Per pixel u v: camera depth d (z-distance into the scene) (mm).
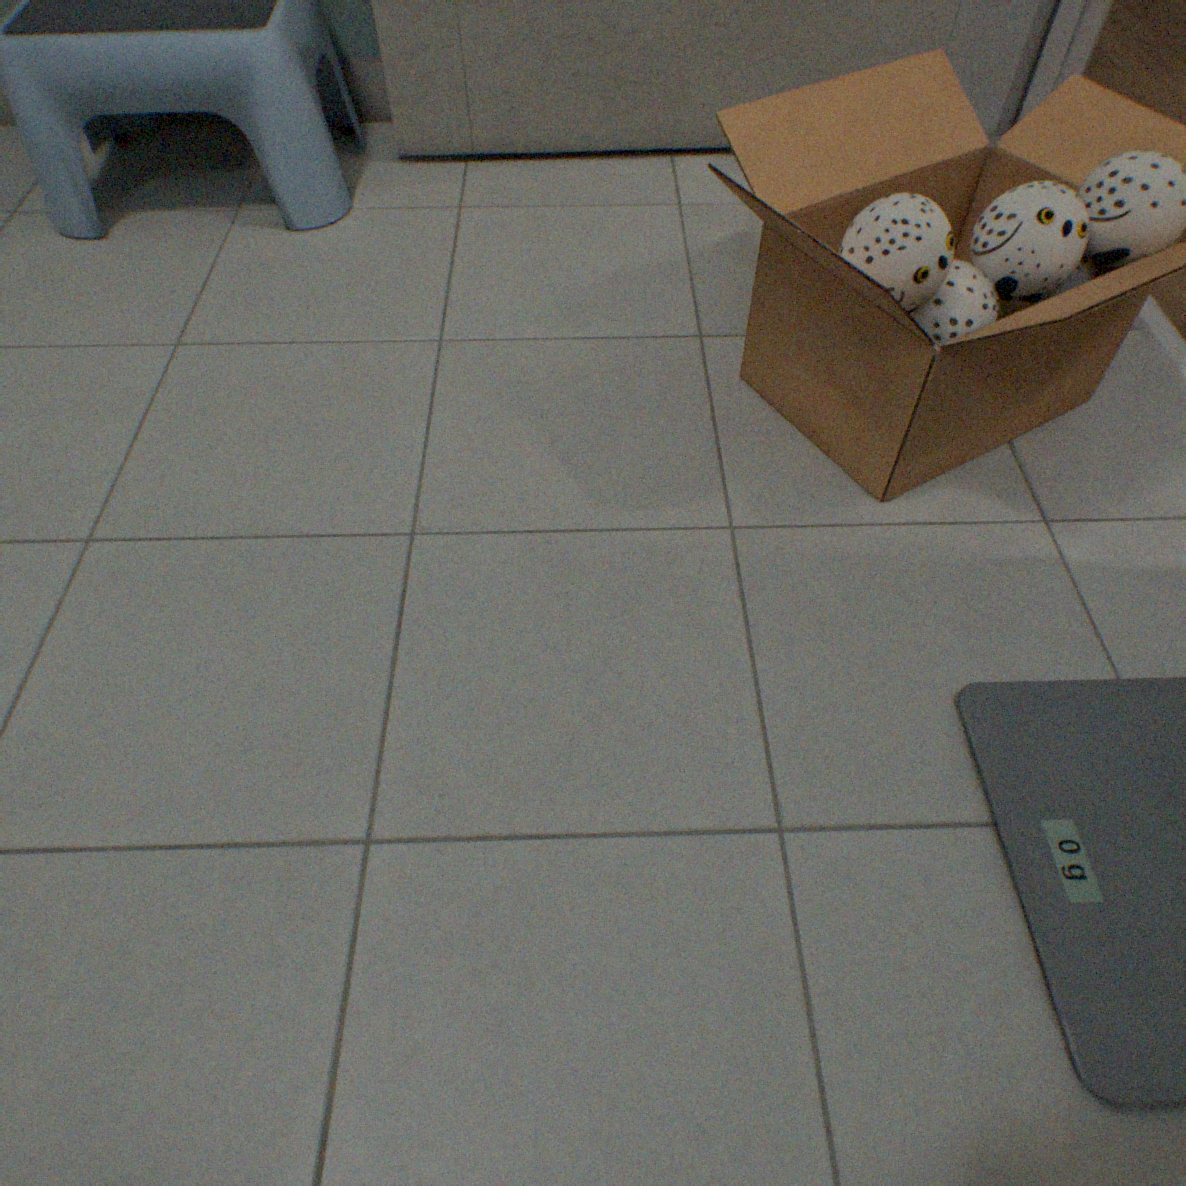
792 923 611
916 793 671
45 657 746
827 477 885
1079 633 765
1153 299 1081
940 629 767
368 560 815
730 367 996
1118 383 980
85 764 684
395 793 669
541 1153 525
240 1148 526
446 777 678
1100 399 963
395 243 1158
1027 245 771
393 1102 541
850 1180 517
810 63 1215
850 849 643
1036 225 765
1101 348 882
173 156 1306
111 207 1213
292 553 820
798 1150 526
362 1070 552
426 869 633
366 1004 576
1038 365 833
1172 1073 531
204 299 1076
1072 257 778
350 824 654
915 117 912
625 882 627
